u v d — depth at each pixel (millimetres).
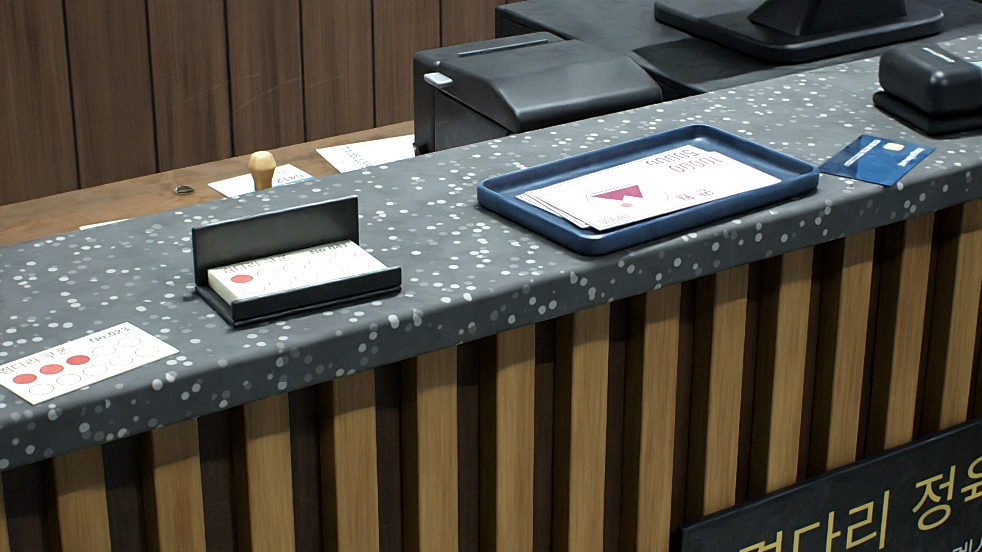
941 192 1288
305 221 1117
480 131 1589
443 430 1233
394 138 1845
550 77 1577
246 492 1168
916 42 1764
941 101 1336
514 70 1588
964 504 1555
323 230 1125
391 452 1244
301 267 1096
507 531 1294
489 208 1211
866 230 1263
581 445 1305
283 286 1072
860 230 1257
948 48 1541
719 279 1325
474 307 1098
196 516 1148
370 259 1107
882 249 1441
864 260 1401
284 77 2826
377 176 1271
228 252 1099
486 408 1264
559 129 1358
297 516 1219
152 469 1123
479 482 1295
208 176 1753
